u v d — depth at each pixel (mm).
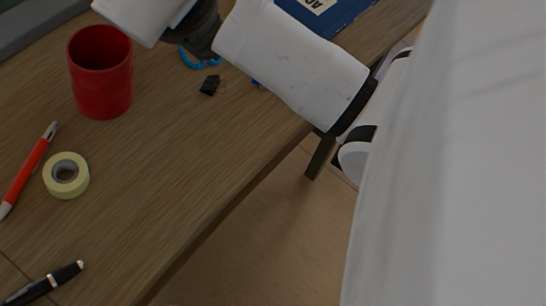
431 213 73
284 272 1354
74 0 536
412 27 934
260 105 666
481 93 77
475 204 67
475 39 85
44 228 447
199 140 594
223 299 1229
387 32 874
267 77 382
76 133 506
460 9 93
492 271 61
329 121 406
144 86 580
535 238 60
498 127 72
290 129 676
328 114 400
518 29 82
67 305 432
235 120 635
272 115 670
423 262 72
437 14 111
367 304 112
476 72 81
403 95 133
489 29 85
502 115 73
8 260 412
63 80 518
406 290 78
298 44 376
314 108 397
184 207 549
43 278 414
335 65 389
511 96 74
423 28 128
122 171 522
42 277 417
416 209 84
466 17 90
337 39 800
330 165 1589
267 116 665
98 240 477
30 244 432
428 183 80
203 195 568
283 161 1502
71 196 472
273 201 1427
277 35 367
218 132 614
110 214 496
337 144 1639
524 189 65
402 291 81
